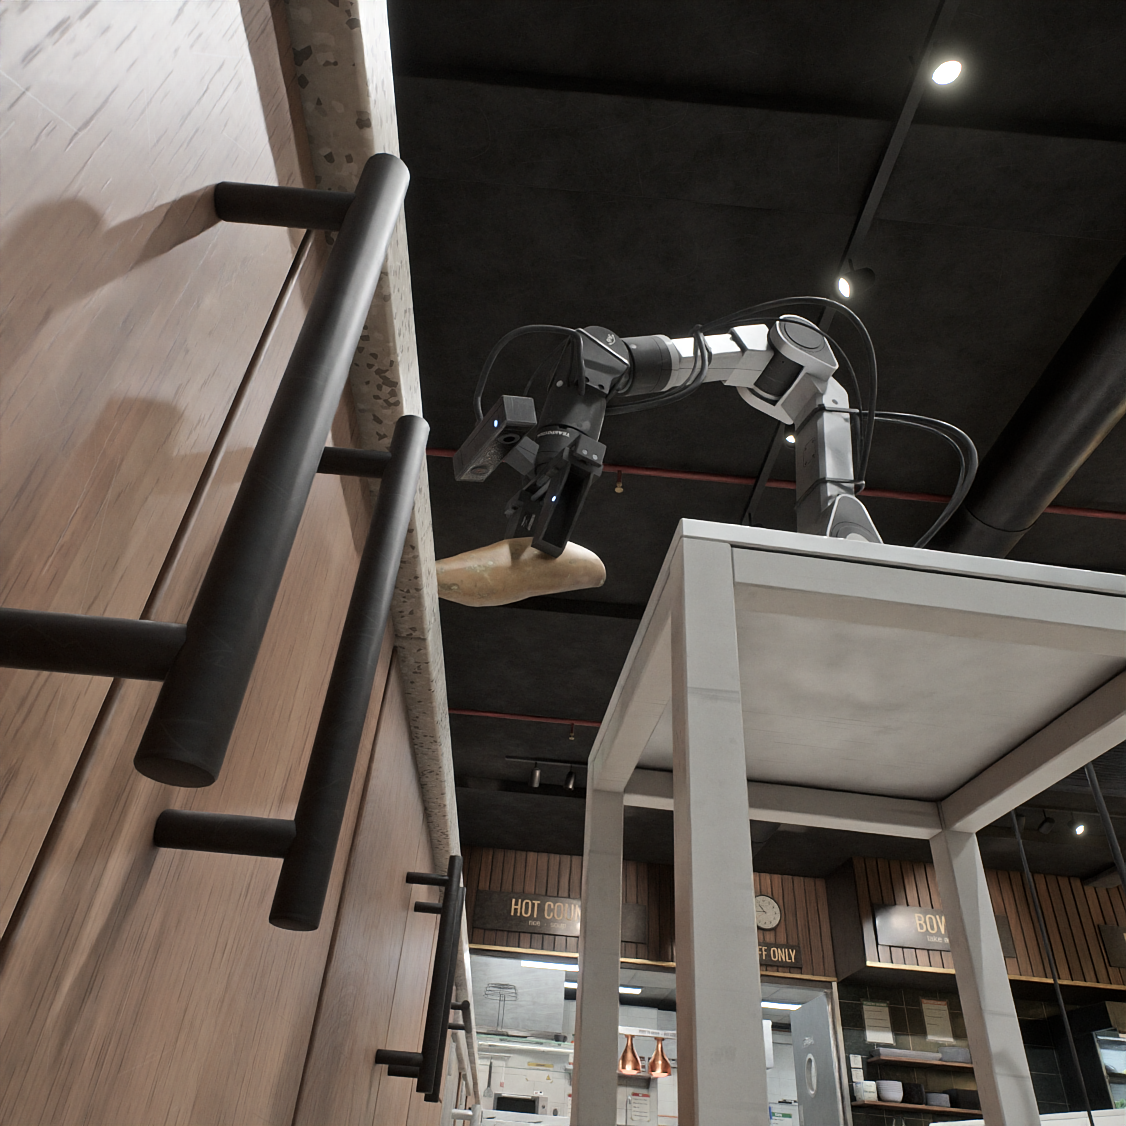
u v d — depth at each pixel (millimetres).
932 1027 7068
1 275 133
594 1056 680
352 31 251
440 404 3302
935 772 792
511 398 710
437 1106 1336
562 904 7459
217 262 213
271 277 252
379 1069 643
